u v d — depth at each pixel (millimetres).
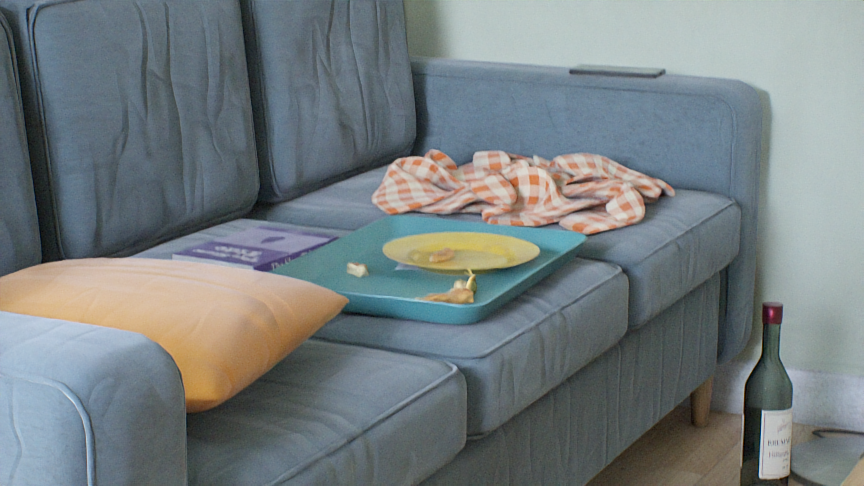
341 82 2907
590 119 3070
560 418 2415
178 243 2514
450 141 3190
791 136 3130
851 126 3082
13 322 1574
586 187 2751
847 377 3162
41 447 1466
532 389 2212
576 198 2791
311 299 1959
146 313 1786
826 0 3059
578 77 3099
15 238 2186
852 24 3048
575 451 2479
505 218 2667
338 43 2912
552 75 3119
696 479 2933
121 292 1833
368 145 2979
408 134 3114
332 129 2852
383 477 1870
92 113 2332
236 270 1969
